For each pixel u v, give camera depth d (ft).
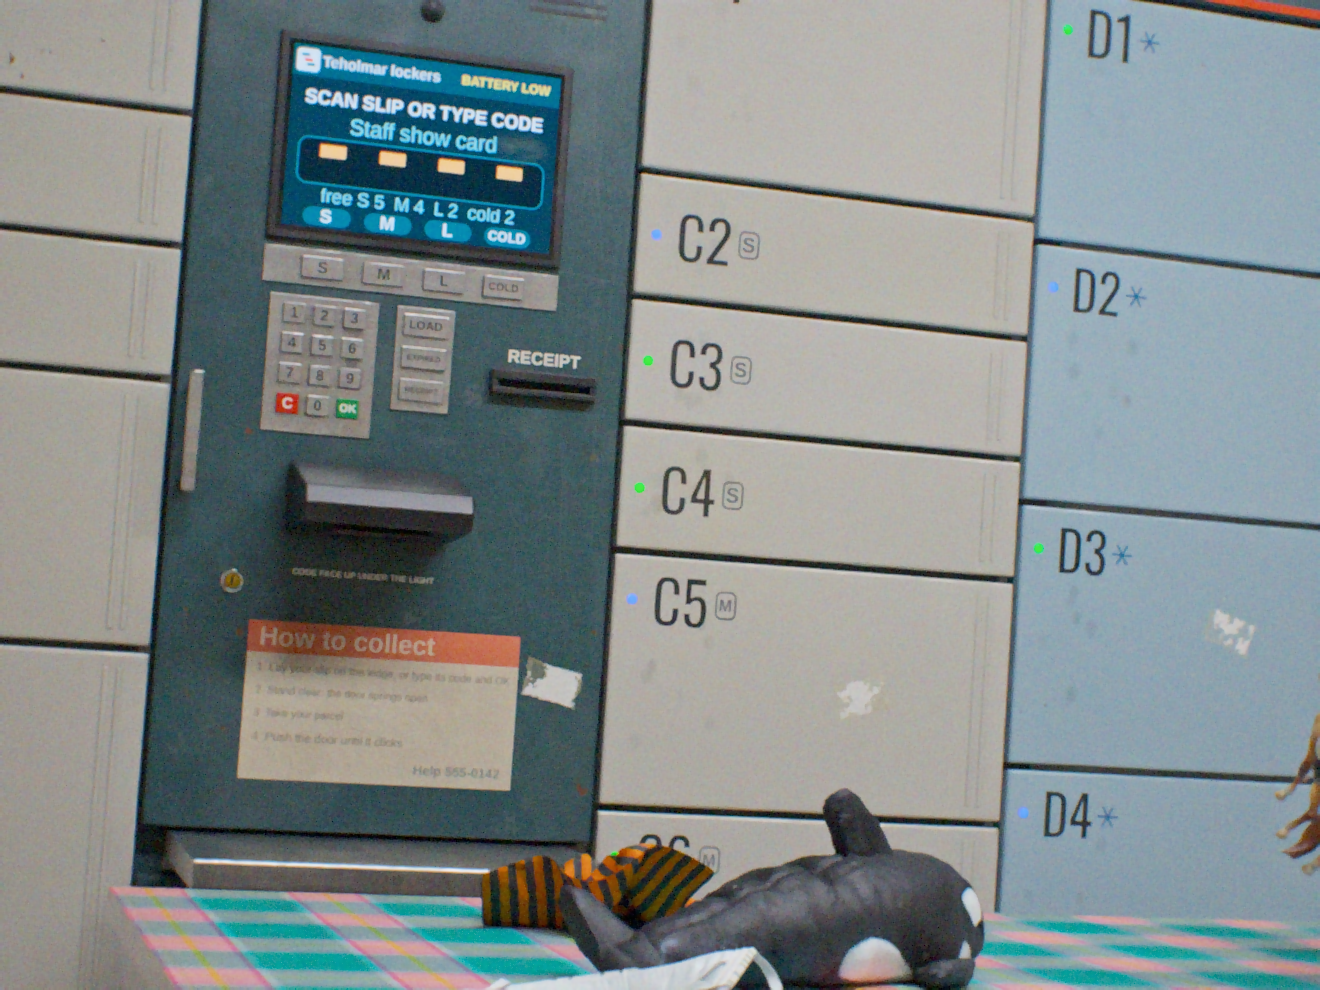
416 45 8.457
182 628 8.137
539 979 5.443
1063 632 9.117
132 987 6.138
